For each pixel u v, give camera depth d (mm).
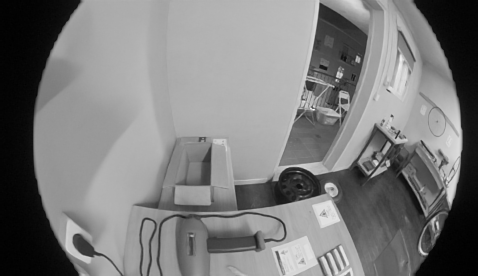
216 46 575
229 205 523
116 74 219
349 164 1570
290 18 513
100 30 87
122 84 259
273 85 760
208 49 577
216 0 411
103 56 142
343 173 1528
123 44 203
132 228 230
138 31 247
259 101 811
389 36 470
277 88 775
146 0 189
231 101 782
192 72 635
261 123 912
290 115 909
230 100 777
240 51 613
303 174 1293
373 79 816
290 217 349
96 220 117
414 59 518
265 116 884
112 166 231
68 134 79
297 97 830
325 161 1601
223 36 548
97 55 120
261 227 321
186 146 614
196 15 446
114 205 205
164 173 615
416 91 948
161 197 488
